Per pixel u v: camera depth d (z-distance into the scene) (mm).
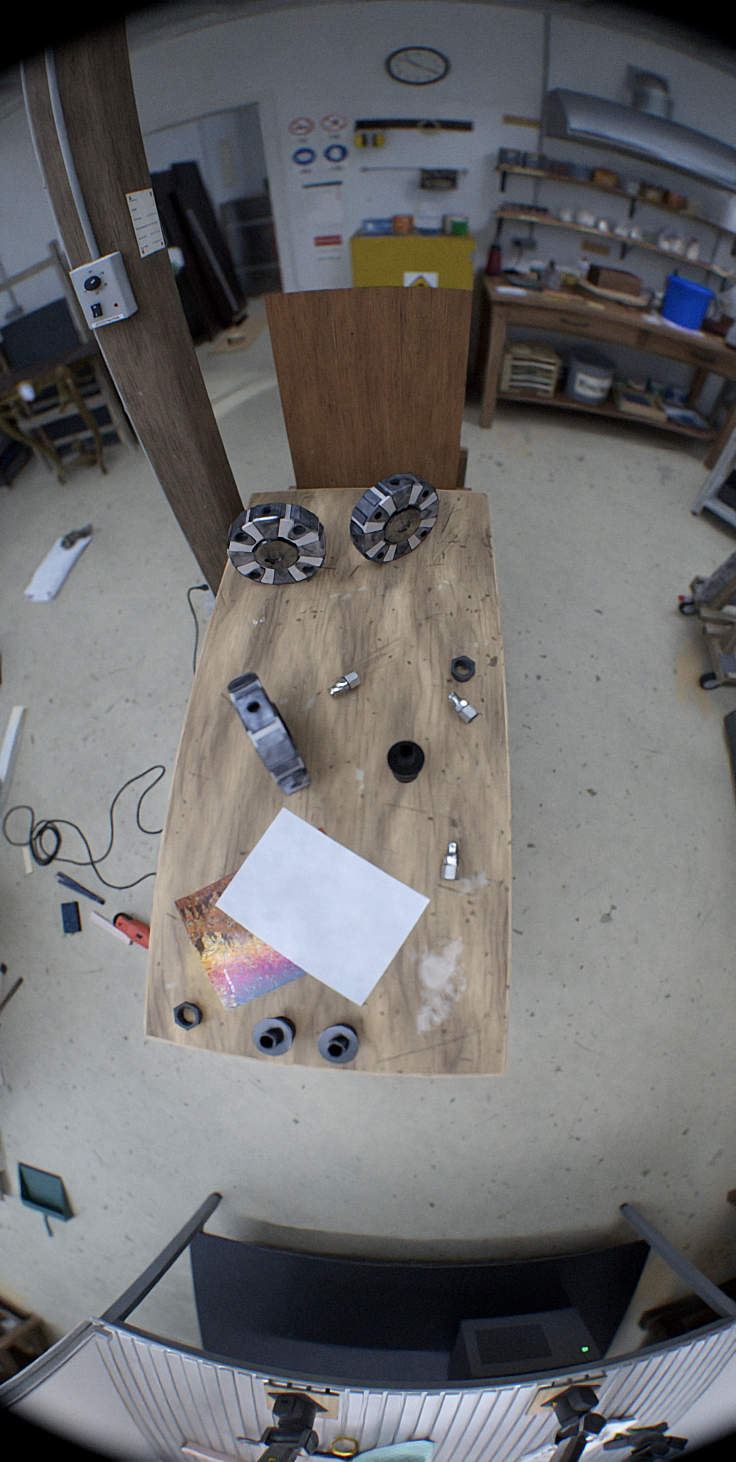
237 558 919
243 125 1844
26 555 2092
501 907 754
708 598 1617
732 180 618
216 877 779
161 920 748
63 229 338
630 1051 1203
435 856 790
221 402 2562
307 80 586
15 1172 935
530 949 1354
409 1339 618
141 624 1845
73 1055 1192
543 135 882
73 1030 1230
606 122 593
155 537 2051
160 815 1533
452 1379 455
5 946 1329
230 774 850
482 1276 742
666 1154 1029
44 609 1919
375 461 1225
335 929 743
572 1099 1155
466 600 987
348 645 948
